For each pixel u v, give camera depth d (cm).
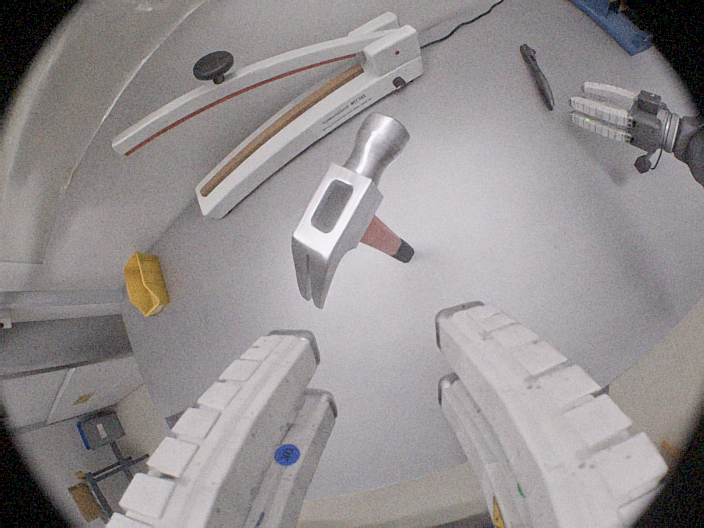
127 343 91.2
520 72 38.0
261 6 29.3
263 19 31.8
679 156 18.4
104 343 80.9
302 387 8.2
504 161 39.8
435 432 42.2
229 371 7.5
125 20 19.1
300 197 51.6
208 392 6.6
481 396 5.9
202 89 30.2
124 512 176.2
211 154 55.3
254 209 55.1
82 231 47.0
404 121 45.4
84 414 175.0
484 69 40.4
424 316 43.7
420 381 43.5
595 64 32.0
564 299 36.2
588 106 27.0
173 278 63.6
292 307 51.5
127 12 18.3
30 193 28.4
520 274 38.9
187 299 61.5
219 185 50.9
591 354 33.9
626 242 32.1
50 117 22.1
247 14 29.6
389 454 44.6
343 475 47.3
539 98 37.1
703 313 66.2
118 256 64.5
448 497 111.0
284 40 37.8
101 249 56.9
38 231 36.0
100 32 18.0
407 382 44.2
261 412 6.0
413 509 116.5
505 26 38.2
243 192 52.9
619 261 32.6
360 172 13.5
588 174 34.6
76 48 17.2
